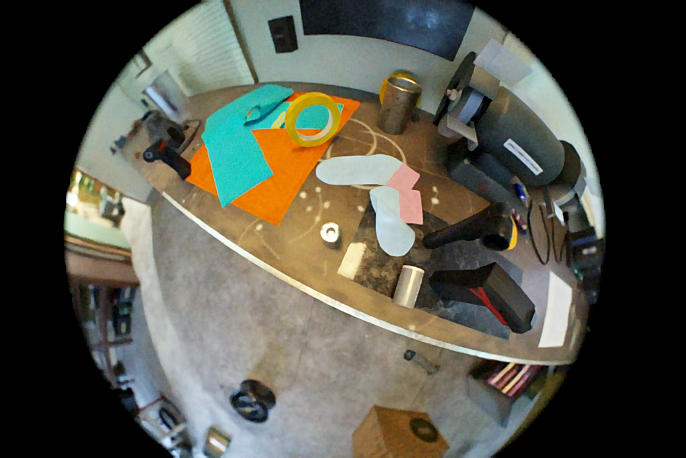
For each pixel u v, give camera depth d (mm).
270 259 230
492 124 125
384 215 223
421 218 236
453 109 161
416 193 249
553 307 162
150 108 601
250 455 566
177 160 242
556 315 152
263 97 354
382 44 200
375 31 133
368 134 292
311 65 313
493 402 424
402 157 274
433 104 295
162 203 1366
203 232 1224
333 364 928
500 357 160
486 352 170
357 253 227
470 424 590
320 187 259
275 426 747
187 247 1191
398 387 848
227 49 240
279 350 960
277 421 767
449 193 252
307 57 287
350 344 966
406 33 117
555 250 204
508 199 248
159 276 1115
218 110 369
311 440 703
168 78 231
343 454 635
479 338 180
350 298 212
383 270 220
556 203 111
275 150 286
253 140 296
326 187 259
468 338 183
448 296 179
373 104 327
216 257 1157
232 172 274
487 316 188
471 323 188
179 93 327
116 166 650
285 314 1034
